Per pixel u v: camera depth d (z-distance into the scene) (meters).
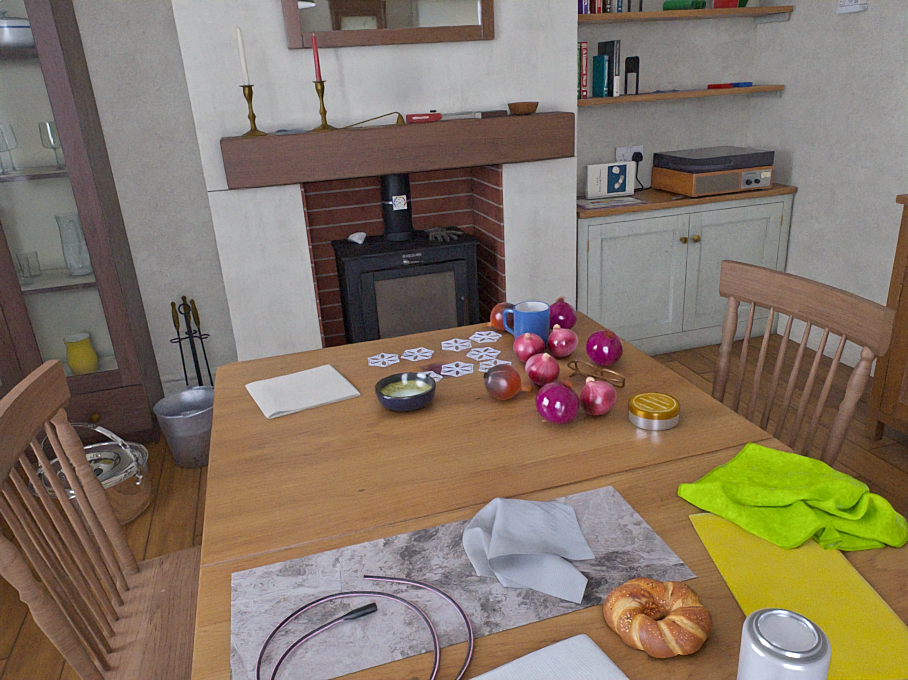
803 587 0.819
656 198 3.216
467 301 2.952
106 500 1.336
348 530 0.979
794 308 1.500
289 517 1.016
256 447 1.219
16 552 0.967
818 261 3.265
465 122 2.582
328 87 2.542
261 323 2.759
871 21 2.804
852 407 1.364
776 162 3.427
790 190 3.288
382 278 2.808
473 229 3.311
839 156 3.057
